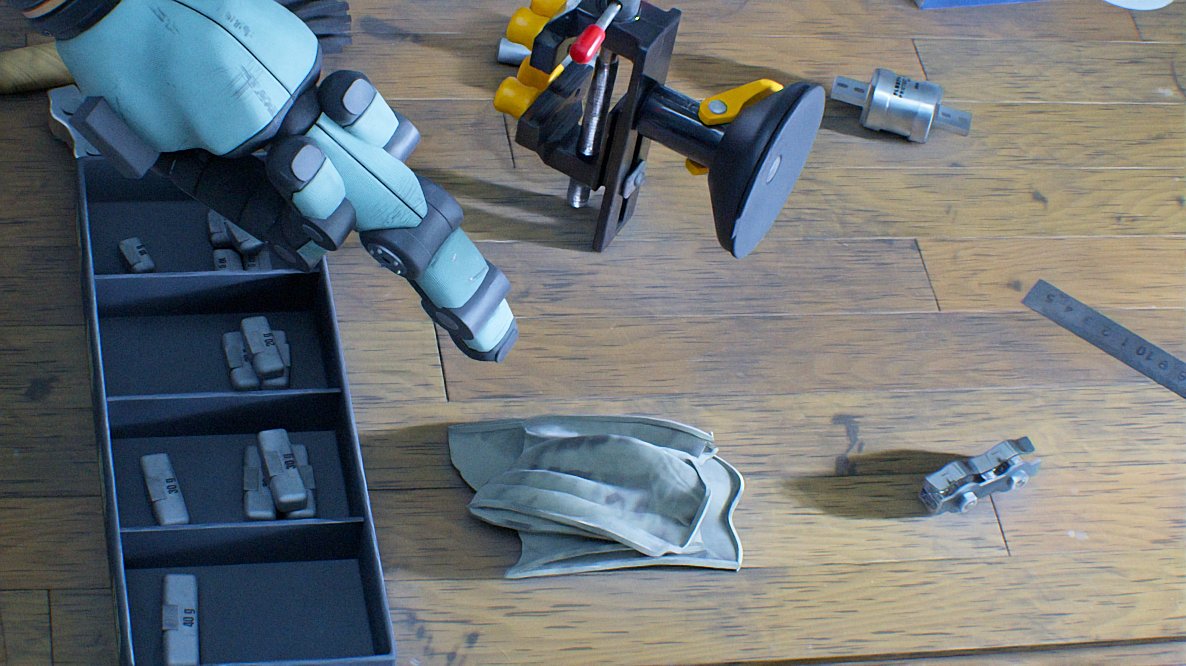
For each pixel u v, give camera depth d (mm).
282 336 1128
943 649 1079
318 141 956
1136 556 1126
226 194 1005
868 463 1142
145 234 1169
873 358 1184
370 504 1089
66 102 1195
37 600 1032
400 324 1159
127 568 1045
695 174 1157
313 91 959
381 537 1078
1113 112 1323
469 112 1255
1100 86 1335
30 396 1102
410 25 1291
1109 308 1227
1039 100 1321
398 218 967
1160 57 1358
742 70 1303
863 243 1233
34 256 1155
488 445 1109
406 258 969
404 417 1123
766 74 1304
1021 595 1103
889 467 1142
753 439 1142
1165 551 1130
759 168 1103
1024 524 1130
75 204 1167
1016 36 1352
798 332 1188
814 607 1084
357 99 954
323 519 1046
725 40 1317
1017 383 1186
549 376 1150
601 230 1192
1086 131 1310
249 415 1093
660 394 1152
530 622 1060
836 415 1158
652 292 1193
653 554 1065
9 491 1067
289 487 1060
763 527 1109
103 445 1052
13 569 1041
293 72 945
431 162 1229
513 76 1277
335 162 958
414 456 1110
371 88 957
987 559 1114
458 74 1272
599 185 1188
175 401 1079
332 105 954
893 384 1175
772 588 1088
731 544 1098
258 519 1062
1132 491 1151
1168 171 1299
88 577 1044
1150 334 1219
